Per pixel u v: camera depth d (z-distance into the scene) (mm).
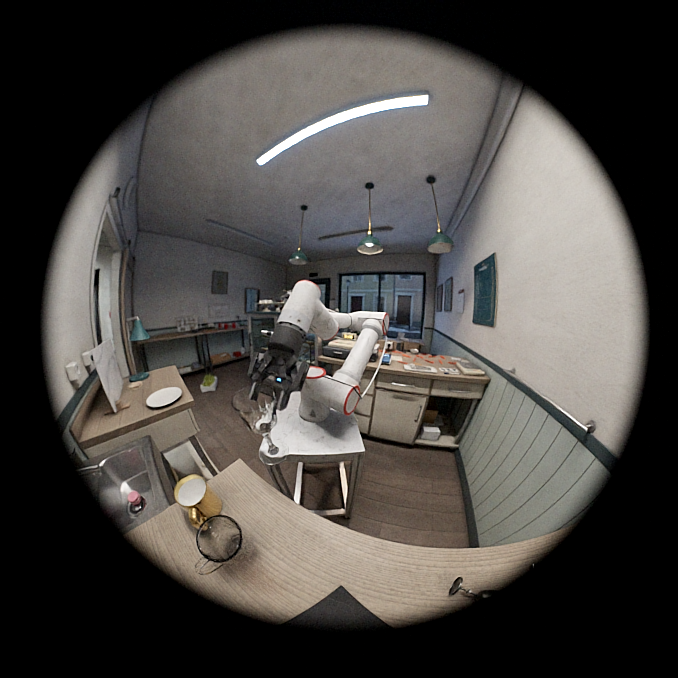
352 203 1588
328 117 429
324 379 533
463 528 279
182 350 1959
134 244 818
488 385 780
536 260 357
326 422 546
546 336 329
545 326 338
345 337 1513
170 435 315
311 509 567
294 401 674
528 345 449
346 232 2437
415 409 1053
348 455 401
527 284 452
